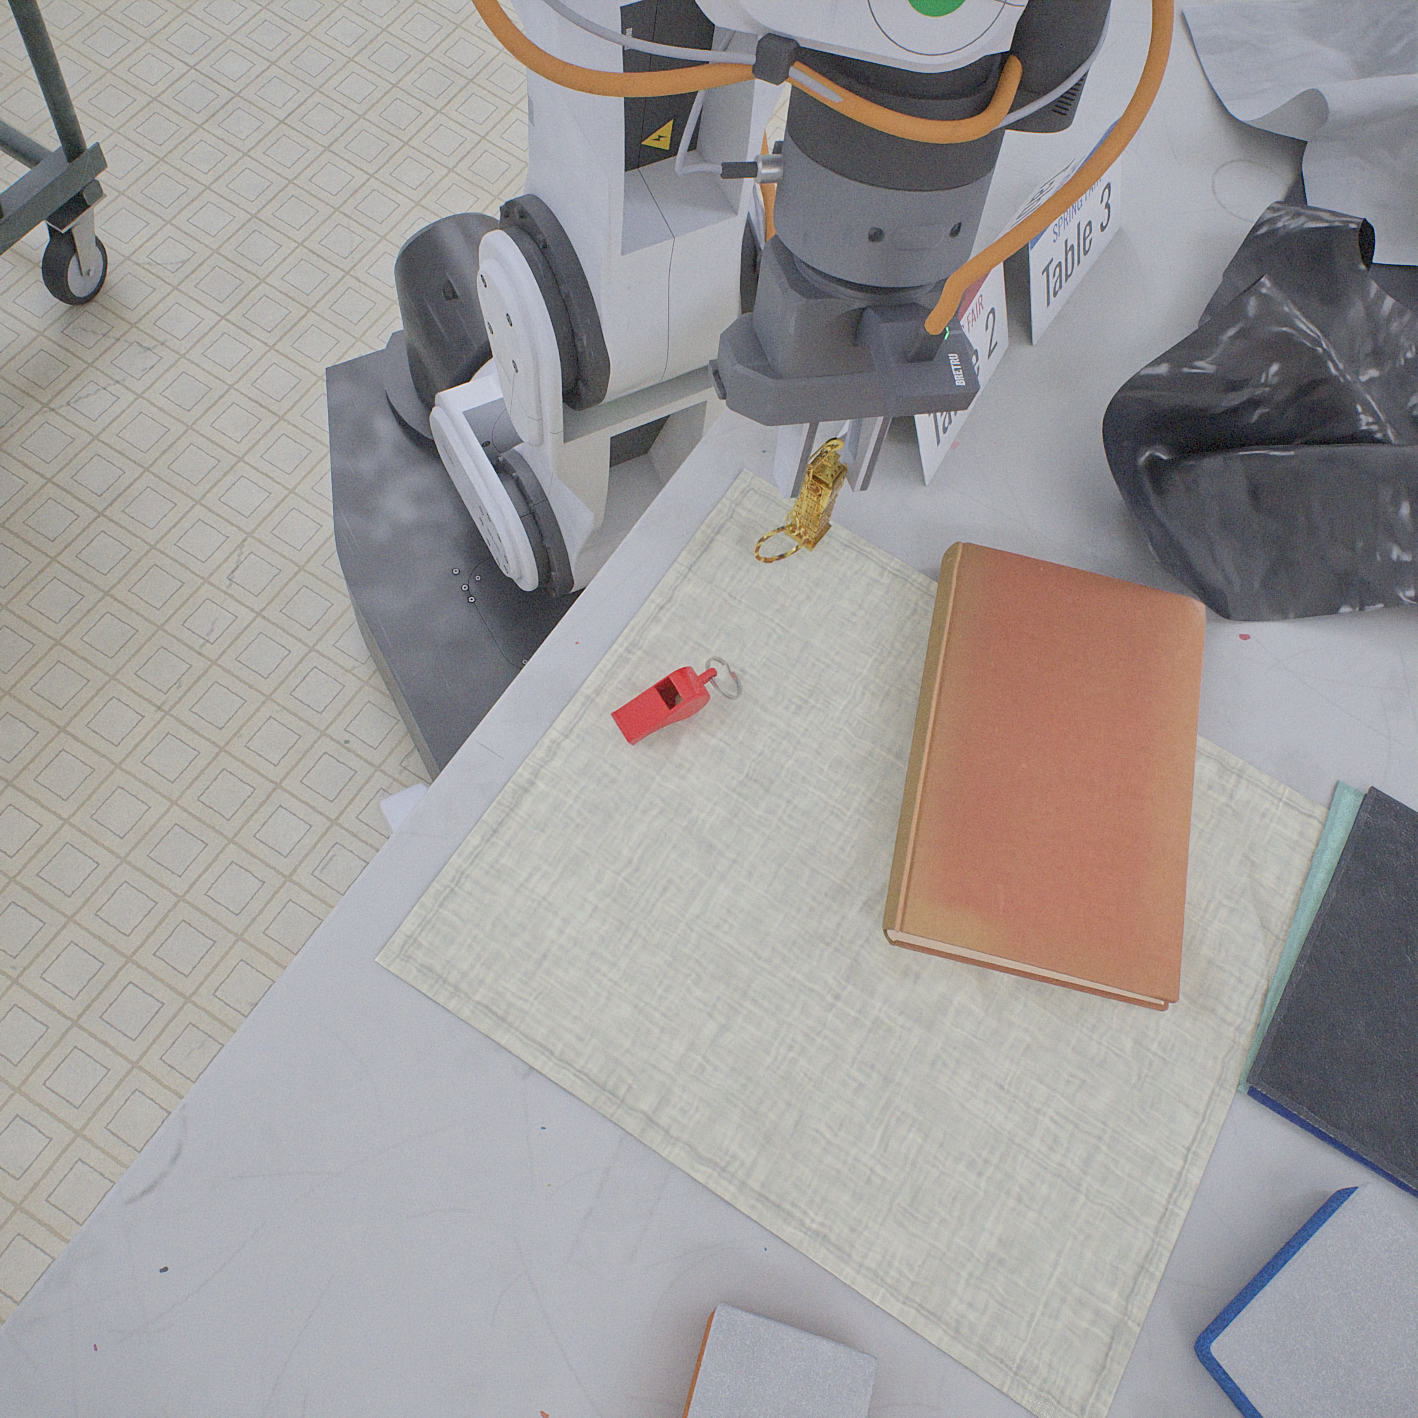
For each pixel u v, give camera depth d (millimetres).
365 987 607
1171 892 645
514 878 635
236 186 1716
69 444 1535
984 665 684
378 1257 563
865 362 596
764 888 648
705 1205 586
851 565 730
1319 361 741
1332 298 811
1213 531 761
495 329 916
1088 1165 613
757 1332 542
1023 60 503
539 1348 556
